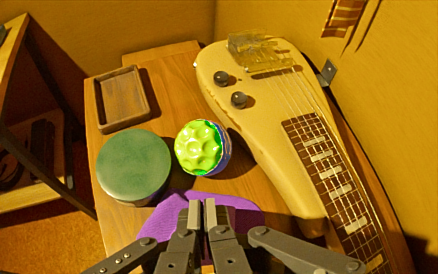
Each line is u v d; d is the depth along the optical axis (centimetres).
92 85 39.2
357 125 39.8
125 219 30.7
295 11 46.3
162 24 88.0
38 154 78.7
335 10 26.1
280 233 11.2
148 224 29.3
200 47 104.5
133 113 38.3
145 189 29.2
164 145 32.3
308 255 9.3
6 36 51.8
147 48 95.0
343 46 37.3
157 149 31.9
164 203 30.6
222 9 83.3
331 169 29.6
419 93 25.3
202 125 30.7
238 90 37.1
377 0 26.5
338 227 26.0
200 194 32.8
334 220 26.4
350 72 37.8
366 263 23.5
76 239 97.9
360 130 39.3
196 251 11.8
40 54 72.2
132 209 31.5
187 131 31.0
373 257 23.9
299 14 45.5
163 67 44.3
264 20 59.5
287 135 32.4
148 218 30.0
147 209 31.7
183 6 84.3
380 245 24.6
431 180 25.6
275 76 39.0
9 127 90.9
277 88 37.7
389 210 32.5
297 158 31.4
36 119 93.8
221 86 36.8
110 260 9.9
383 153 34.9
